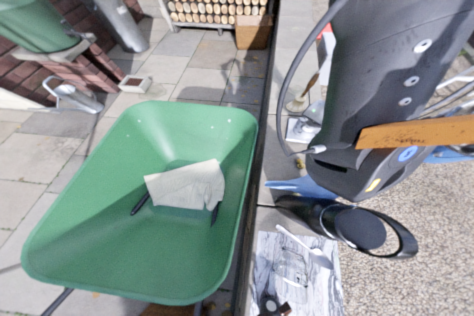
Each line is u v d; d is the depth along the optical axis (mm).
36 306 680
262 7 1480
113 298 693
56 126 1143
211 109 507
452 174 882
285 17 833
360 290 639
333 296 294
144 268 340
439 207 796
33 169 983
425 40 60
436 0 54
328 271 312
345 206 167
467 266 679
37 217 850
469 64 1373
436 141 60
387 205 799
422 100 77
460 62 1387
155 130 574
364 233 146
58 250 346
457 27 57
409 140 68
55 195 907
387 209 790
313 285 302
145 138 561
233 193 433
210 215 560
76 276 304
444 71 69
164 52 1598
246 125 506
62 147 1060
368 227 149
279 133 81
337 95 96
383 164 94
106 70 1246
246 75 1429
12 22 744
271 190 390
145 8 1856
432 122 61
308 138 448
